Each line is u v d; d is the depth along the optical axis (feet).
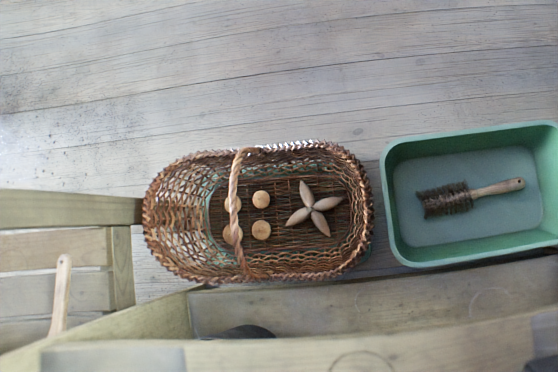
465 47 3.121
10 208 1.392
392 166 2.834
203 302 2.390
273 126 2.972
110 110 2.980
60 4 3.185
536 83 3.073
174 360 1.247
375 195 2.882
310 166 2.723
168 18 3.153
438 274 2.462
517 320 1.304
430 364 1.271
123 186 2.876
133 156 2.905
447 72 3.078
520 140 2.855
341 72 3.065
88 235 1.986
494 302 2.428
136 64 3.064
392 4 3.190
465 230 2.827
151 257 2.750
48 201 1.585
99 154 2.902
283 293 2.419
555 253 2.525
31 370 1.209
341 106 3.011
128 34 3.122
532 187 2.895
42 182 2.843
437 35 3.138
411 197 2.869
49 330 1.870
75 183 2.848
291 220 2.618
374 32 3.135
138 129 2.951
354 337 1.298
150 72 3.050
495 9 3.197
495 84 3.065
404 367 1.267
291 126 2.974
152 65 3.063
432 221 2.837
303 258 2.581
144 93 3.014
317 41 3.114
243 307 2.393
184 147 2.928
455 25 3.159
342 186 2.754
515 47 3.131
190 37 3.116
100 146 2.916
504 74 3.083
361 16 3.164
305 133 2.965
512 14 3.191
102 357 1.240
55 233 1.982
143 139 2.935
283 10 3.169
